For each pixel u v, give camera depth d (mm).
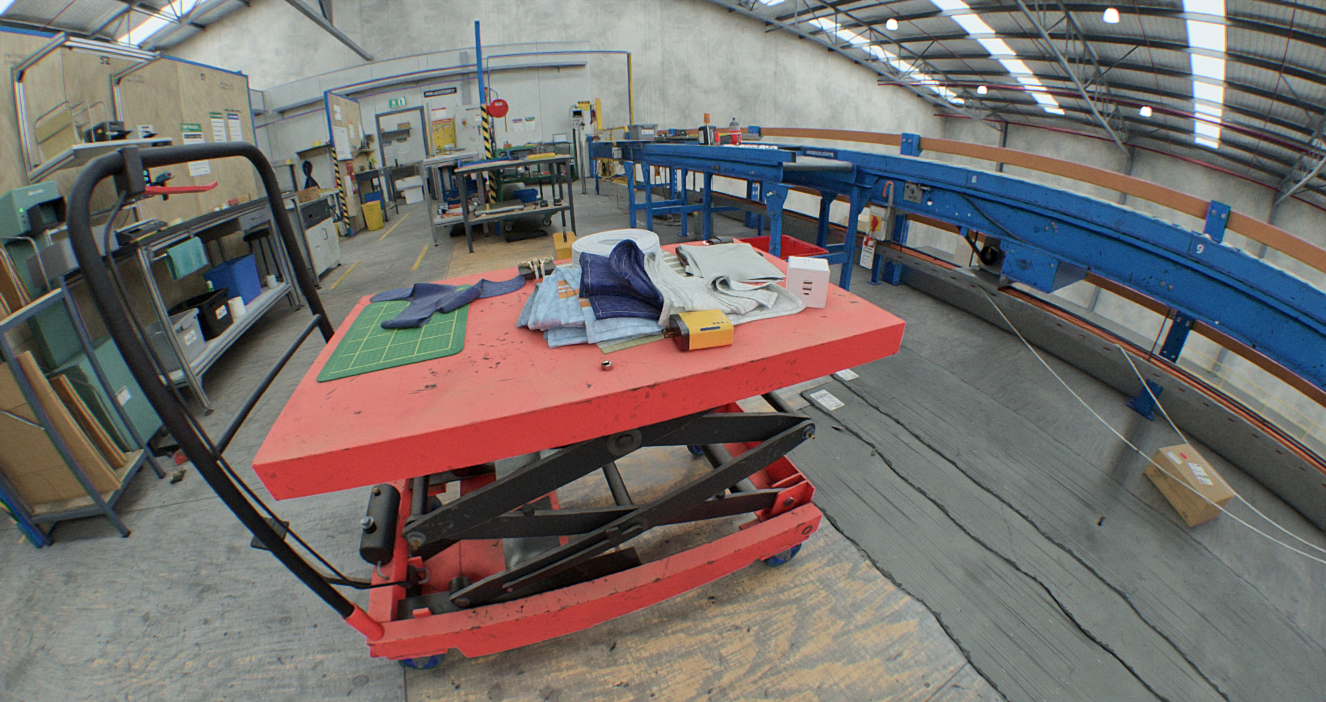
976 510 924
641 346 518
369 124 6596
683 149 2308
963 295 2126
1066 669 487
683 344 494
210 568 685
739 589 824
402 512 769
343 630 656
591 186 7473
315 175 6515
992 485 987
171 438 1080
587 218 4539
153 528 722
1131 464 936
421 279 2865
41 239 513
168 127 1439
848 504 1012
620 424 454
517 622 583
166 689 354
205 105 1811
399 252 3756
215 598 615
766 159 1652
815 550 899
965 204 1364
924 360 1648
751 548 717
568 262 852
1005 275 1246
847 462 1153
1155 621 470
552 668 661
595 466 557
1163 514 721
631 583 649
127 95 991
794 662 660
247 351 1894
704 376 466
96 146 676
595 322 513
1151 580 564
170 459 1017
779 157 1572
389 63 6205
